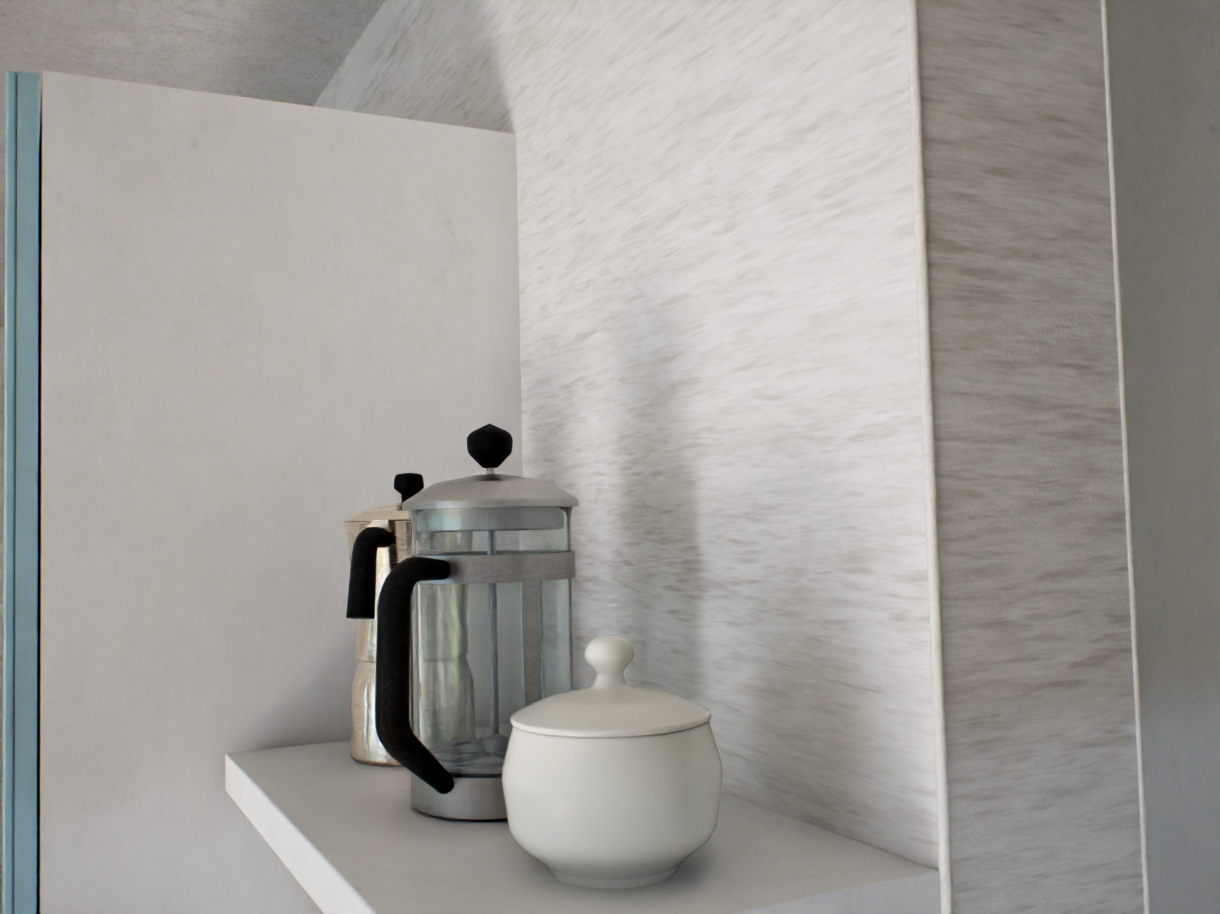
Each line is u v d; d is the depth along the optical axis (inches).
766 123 23.85
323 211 33.17
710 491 25.74
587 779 18.12
